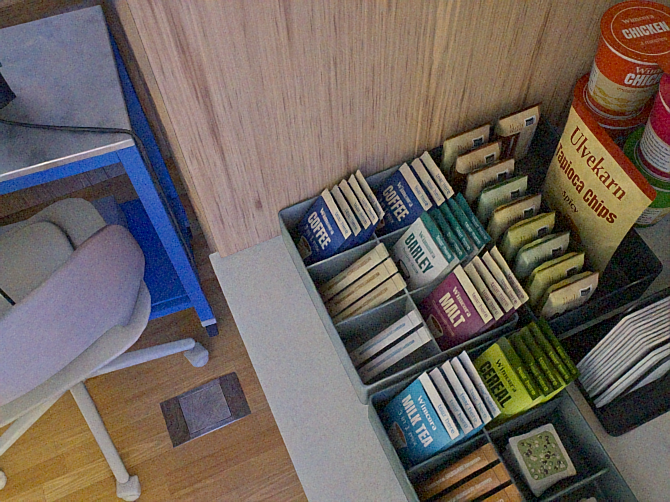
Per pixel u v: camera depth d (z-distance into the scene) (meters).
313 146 0.741
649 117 0.732
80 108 1.111
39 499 1.558
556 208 0.792
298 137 0.718
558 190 0.771
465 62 0.734
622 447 0.717
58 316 1.018
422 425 0.675
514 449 0.688
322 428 0.737
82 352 1.284
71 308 1.044
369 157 0.804
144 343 1.744
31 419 1.549
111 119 1.097
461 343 0.735
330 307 0.797
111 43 1.235
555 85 0.848
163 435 1.624
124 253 1.220
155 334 1.756
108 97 1.121
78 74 1.149
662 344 0.650
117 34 1.626
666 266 0.824
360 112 0.728
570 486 0.648
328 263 0.787
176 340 1.641
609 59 0.738
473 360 0.741
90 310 1.112
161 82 0.580
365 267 0.786
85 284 1.061
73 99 1.121
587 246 0.770
